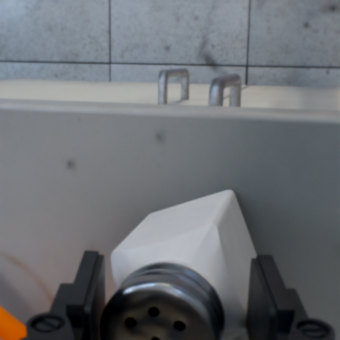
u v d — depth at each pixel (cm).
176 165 26.1
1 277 29.7
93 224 27.7
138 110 26.1
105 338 17.8
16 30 122.5
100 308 18.4
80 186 27.5
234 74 43.5
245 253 23.5
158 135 26.0
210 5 111.5
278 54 110.4
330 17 106.7
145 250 20.2
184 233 20.1
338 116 24.1
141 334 17.5
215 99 35.4
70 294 16.2
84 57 120.0
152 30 115.3
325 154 24.4
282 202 25.2
